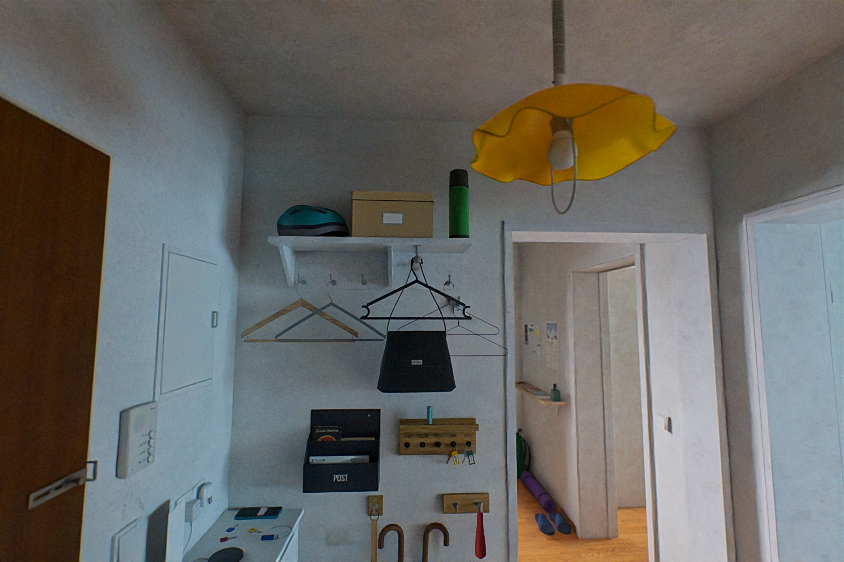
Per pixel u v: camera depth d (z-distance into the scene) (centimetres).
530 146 95.4
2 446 62.5
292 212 143.6
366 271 158.8
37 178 68.2
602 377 306.7
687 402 180.1
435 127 167.7
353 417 154.6
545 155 97.4
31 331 67.2
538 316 392.3
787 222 148.7
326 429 150.5
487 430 157.4
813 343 146.9
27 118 66.3
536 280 398.9
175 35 113.4
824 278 150.3
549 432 360.7
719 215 167.6
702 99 151.5
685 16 109.7
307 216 140.9
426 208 144.5
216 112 138.4
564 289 329.1
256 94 148.5
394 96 149.7
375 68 132.9
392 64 130.7
